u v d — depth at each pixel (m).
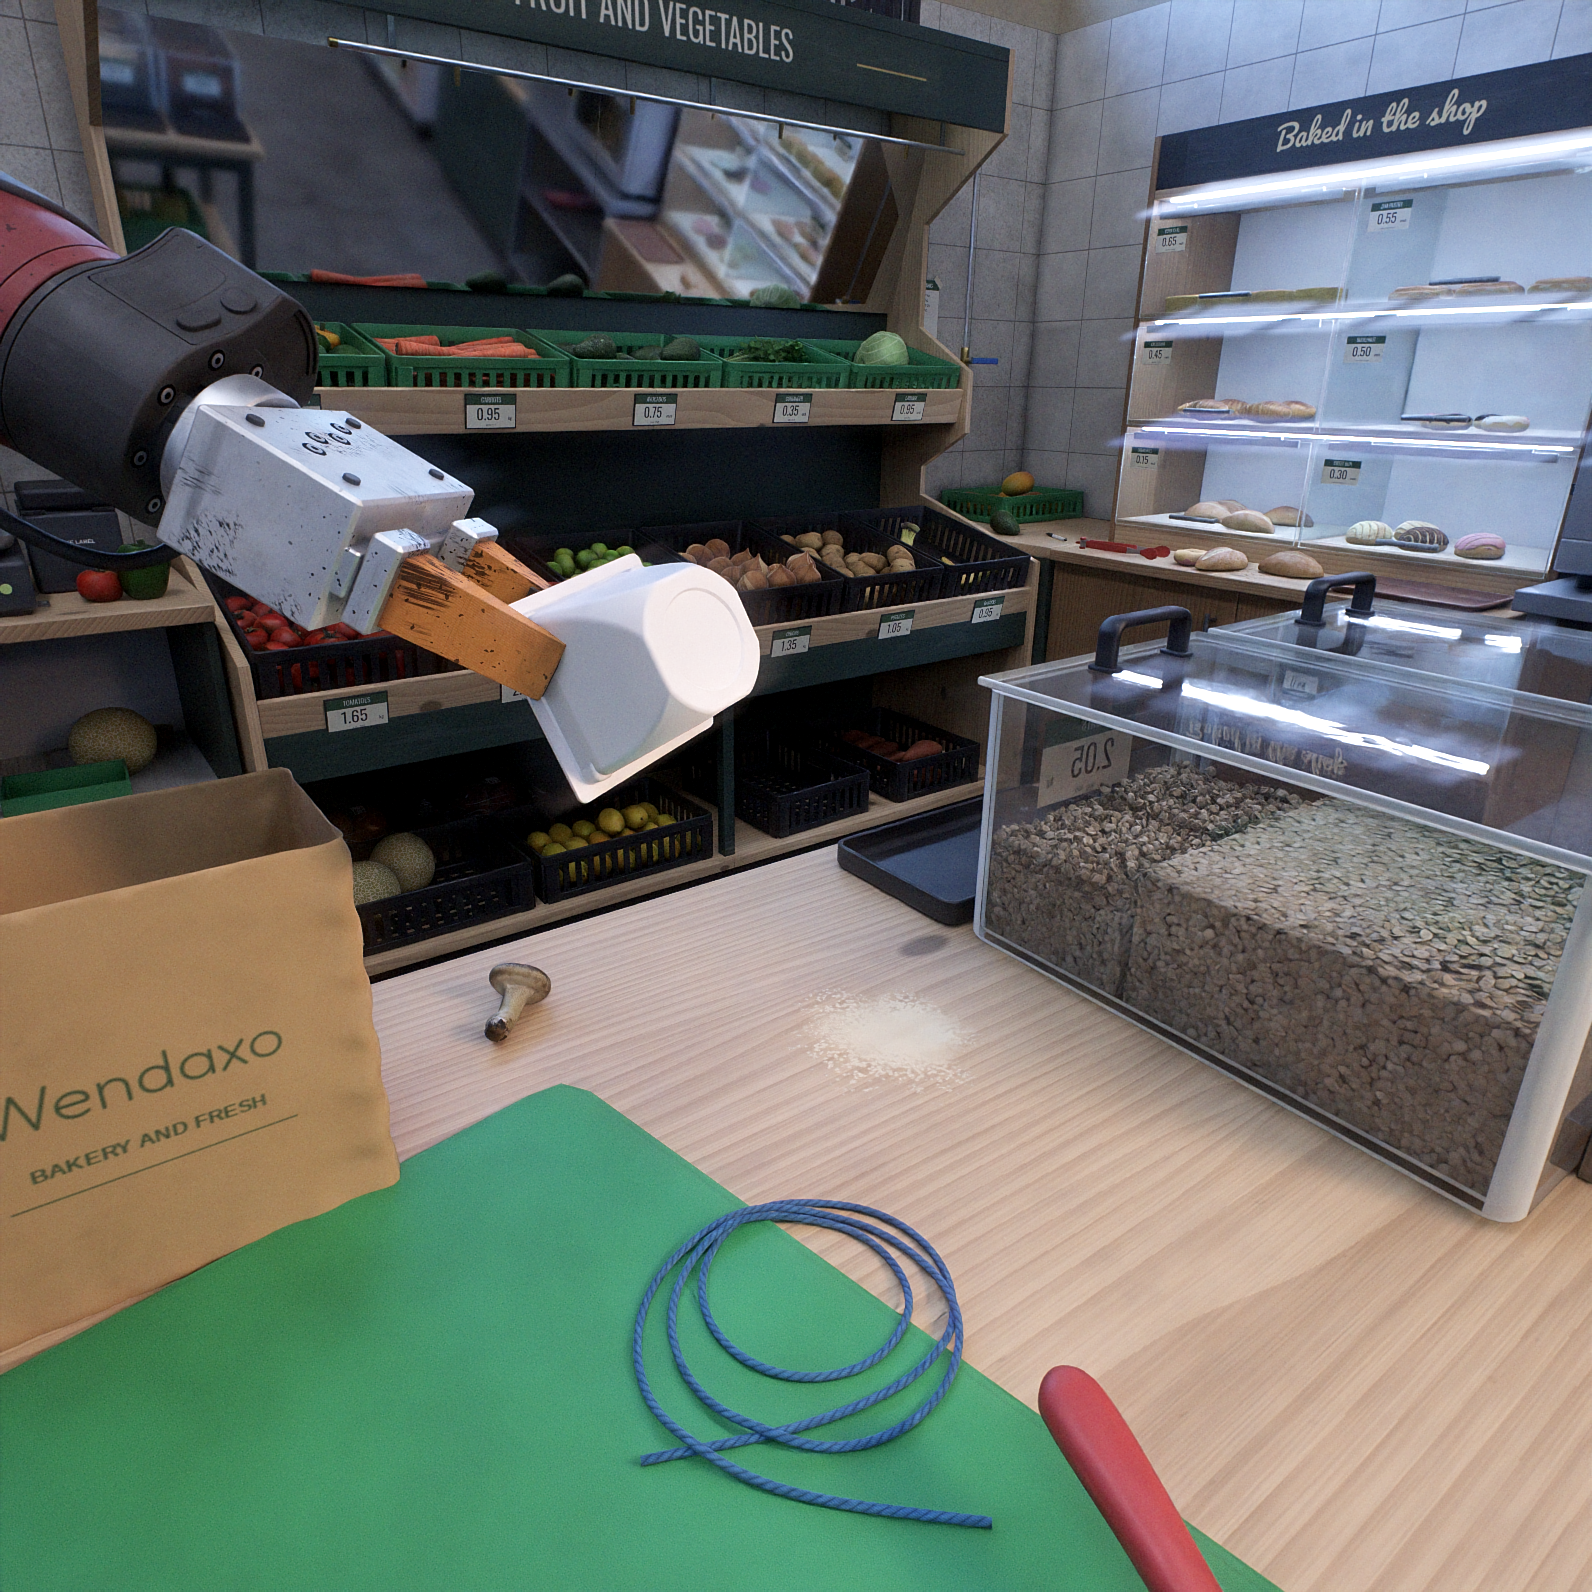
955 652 2.814
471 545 0.418
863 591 2.562
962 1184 0.536
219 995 0.450
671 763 3.150
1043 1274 0.482
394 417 2.109
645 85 2.541
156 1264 0.468
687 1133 0.570
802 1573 0.356
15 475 2.056
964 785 3.041
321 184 2.135
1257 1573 0.358
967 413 2.966
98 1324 0.447
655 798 2.753
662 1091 0.604
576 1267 0.478
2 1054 0.407
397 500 0.378
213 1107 0.463
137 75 1.888
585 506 2.748
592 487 2.744
